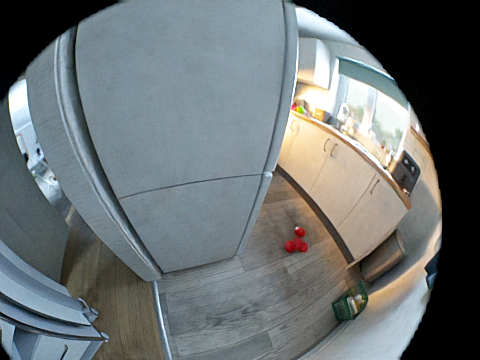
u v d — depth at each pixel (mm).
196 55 168
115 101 206
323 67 542
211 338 712
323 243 1115
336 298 770
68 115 160
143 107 244
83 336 422
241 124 336
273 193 1544
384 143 474
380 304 347
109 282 910
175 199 492
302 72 796
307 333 653
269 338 683
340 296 735
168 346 668
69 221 1289
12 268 170
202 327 758
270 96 272
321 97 963
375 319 282
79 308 520
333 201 1018
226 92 257
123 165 341
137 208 473
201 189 489
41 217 747
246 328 743
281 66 191
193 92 246
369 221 645
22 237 475
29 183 569
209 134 344
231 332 733
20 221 466
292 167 1469
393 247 462
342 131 902
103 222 430
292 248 1032
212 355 638
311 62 574
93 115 208
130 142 300
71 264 960
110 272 962
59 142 189
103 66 122
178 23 82
